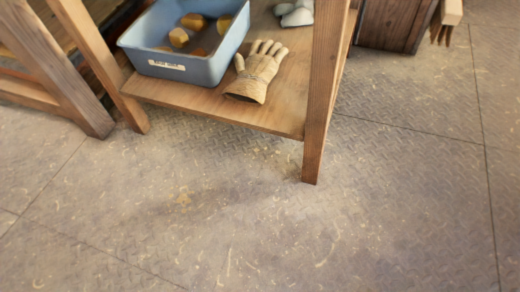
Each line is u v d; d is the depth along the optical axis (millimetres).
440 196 734
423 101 923
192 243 705
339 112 919
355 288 625
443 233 680
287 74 756
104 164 860
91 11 999
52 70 707
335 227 706
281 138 874
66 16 599
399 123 878
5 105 1038
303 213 732
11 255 718
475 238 670
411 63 1031
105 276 673
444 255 652
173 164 844
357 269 647
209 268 669
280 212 738
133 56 735
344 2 376
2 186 838
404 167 789
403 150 821
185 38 830
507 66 990
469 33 1109
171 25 906
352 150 833
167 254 694
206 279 655
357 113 912
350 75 1015
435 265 641
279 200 757
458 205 718
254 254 681
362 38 1072
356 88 976
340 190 762
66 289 663
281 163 823
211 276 658
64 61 731
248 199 765
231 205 758
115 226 744
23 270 695
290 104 694
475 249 656
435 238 675
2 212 789
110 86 755
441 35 909
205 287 646
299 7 878
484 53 1036
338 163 810
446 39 914
